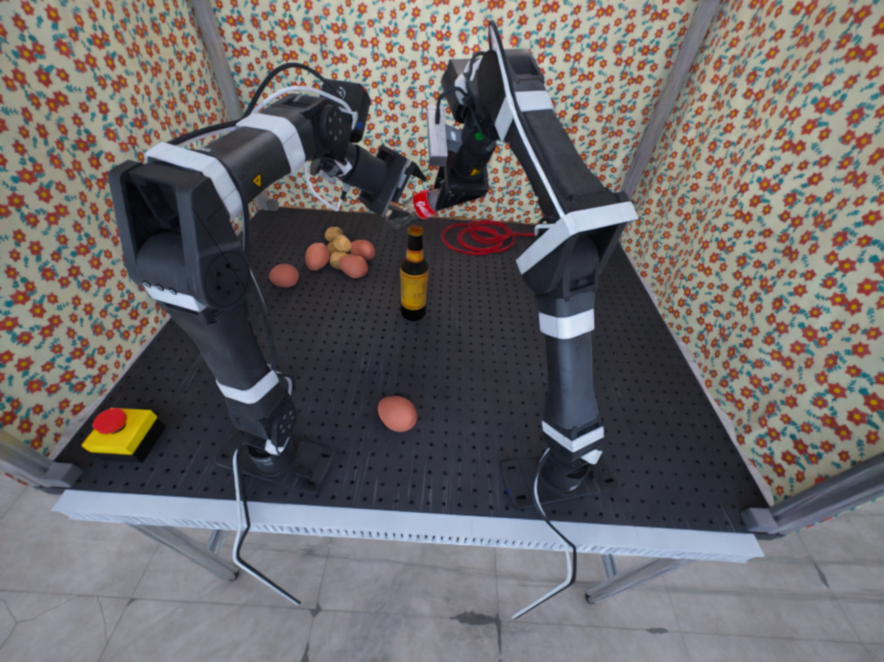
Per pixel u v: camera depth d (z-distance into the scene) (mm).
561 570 1195
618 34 864
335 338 810
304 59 931
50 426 602
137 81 705
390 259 1033
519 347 820
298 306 877
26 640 1011
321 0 841
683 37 871
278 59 928
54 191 571
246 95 988
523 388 740
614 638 1080
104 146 657
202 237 312
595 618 1111
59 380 608
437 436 655
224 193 337
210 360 423
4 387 534
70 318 611
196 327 373
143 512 546
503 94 432
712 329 779
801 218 600
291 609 1088
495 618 1098
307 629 1058
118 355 712
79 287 628
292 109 422
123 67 672
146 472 585
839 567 1244
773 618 1134
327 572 1158
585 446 515
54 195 572
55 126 578
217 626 1053
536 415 705
